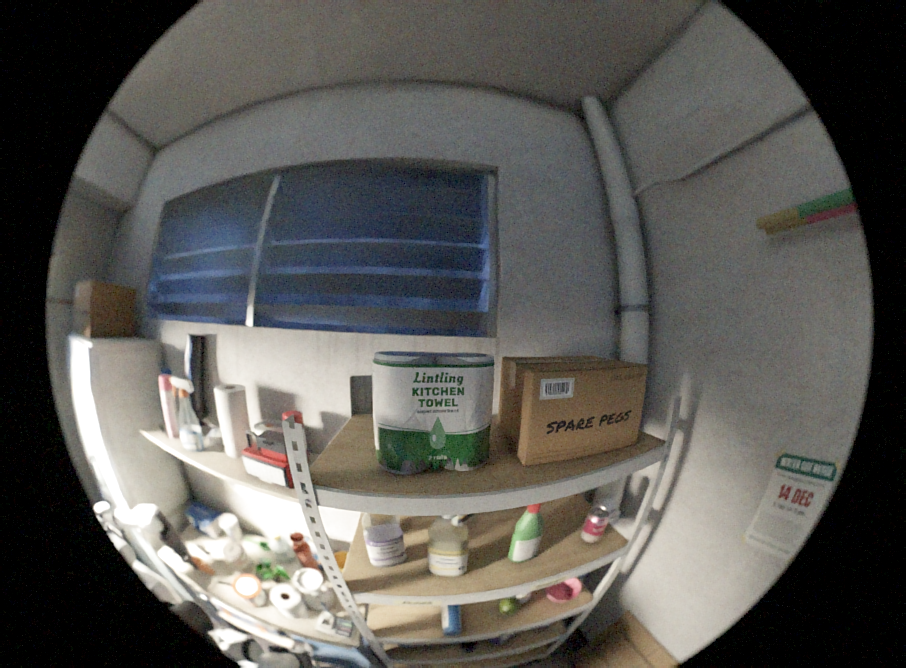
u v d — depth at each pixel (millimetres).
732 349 397
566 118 868
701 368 505
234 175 631
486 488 339
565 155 844
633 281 705
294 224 715
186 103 355
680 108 404
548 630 386
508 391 560
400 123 746
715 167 372
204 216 639
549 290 793
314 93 692
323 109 699
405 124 748
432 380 389
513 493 328
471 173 803
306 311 713
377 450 388
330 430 667
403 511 301
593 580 620
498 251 801
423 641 267
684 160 485
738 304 382
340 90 712
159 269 596
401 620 345
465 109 789
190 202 617
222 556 321
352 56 568
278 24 258
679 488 462
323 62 557
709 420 437
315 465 347
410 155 746
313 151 691
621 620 301
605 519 429
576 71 625
